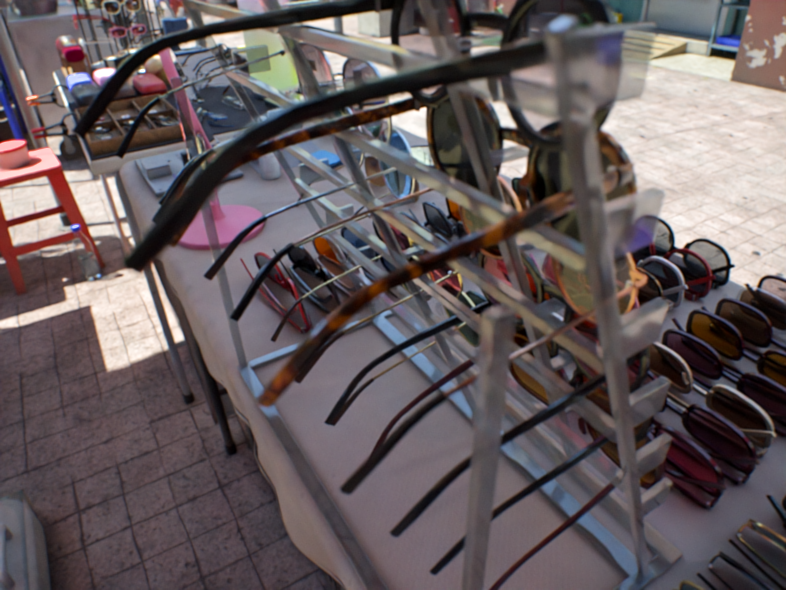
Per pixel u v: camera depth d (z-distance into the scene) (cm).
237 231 77.0
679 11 577.7
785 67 412.7
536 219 17.1
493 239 16.5
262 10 128.3
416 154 100.3
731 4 502.2
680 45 538.7
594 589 35.1
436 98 24.0
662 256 68.8
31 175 198.5
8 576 101.4
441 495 41.5
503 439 22.5
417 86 12.6
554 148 19.0
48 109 317.2
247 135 11.3
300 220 81.6
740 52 437.3
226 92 150.4
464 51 21.6
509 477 42.7
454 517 39.9
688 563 36.2
